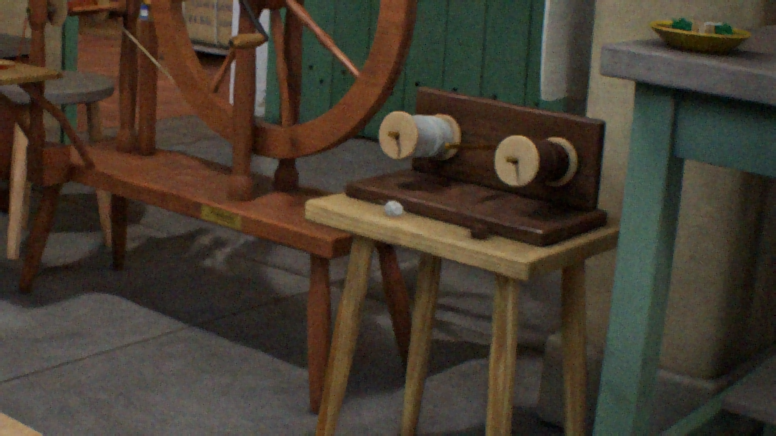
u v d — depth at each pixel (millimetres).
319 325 2223
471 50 4187
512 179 1723
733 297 1970
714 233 1942
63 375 2356
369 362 2478
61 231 3269
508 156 1705
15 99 2920
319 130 2305
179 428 2155
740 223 1934
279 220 2265
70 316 2664
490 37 4134
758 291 2053
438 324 2700
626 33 2000
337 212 1834
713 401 1748
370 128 4494
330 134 2288
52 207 2738
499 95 4150
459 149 1925
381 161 4194
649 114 1399
